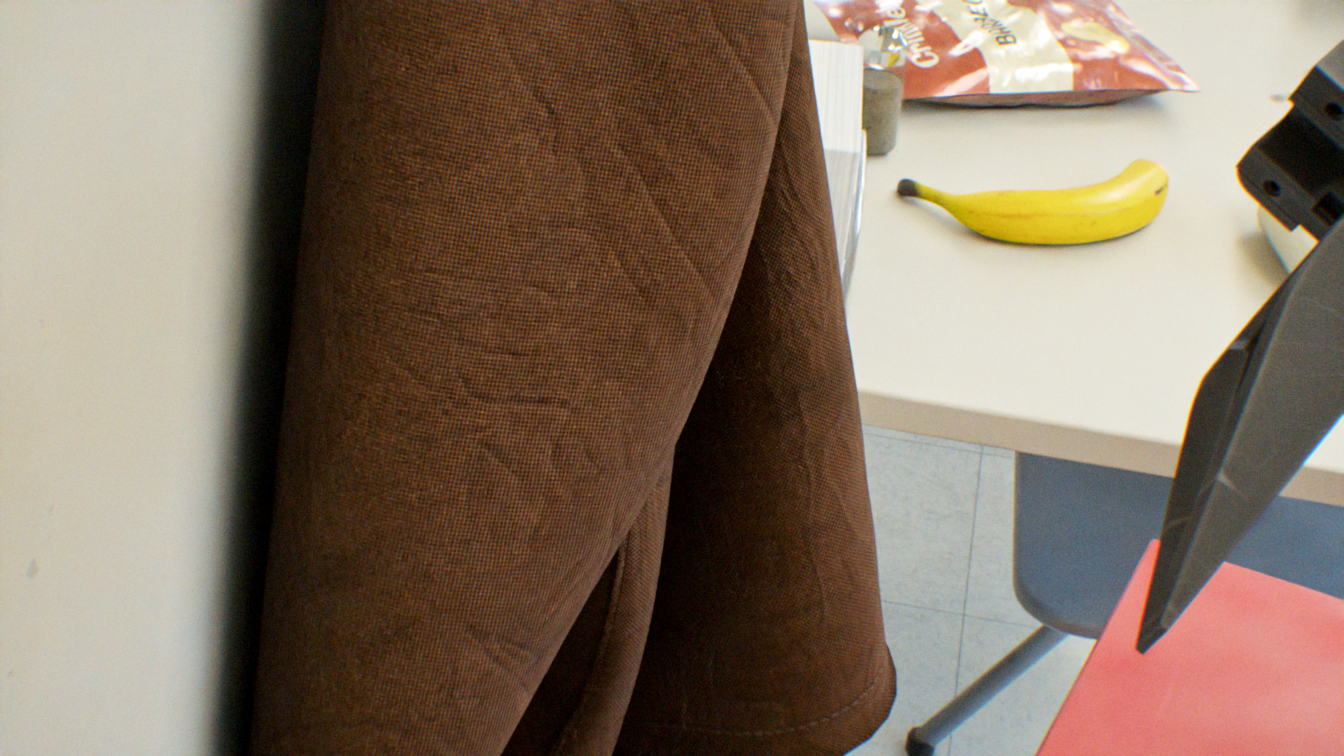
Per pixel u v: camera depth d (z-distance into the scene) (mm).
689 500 787
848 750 801
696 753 826
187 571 635
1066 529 1801
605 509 672
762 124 647
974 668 2392
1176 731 973
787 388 746
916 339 1447
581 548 674
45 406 508
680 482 788
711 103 635
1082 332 1474
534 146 622
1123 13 1847
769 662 790
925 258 1534
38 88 473
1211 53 1856
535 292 637
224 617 681
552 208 630
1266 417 377
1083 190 1557
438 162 614
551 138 623
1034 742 2305
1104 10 1814
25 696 526
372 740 675
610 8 616
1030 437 1392
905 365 1421
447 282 626
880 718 809
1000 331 1465
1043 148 1686
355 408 639
